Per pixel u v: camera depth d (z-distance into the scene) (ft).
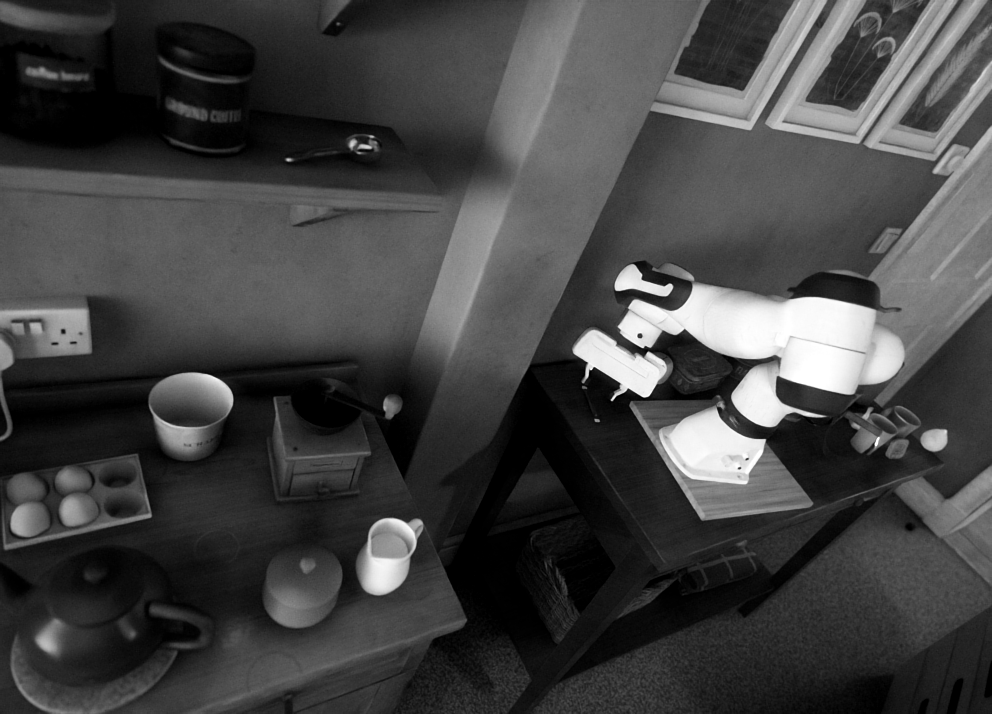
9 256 2.754
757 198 4.887
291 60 2.727
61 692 2.351
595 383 5.027
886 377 3.208
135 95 2.540
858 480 5.174
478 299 3.666
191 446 3.183
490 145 3.369
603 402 4.876
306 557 2.723
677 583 6.558
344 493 3.395
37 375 3.194
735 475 4.579
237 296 3.403
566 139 3.166
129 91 2.536
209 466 3.297
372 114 3.052
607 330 5.192
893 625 8.145
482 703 5.787
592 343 4.673
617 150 3.367
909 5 4.149
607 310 5.003
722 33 3.621
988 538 10.256
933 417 9.884
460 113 3.258
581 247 3.759
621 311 5.098
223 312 3.432
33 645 2.195
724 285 5.529
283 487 3.215
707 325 3.444
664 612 6.363
